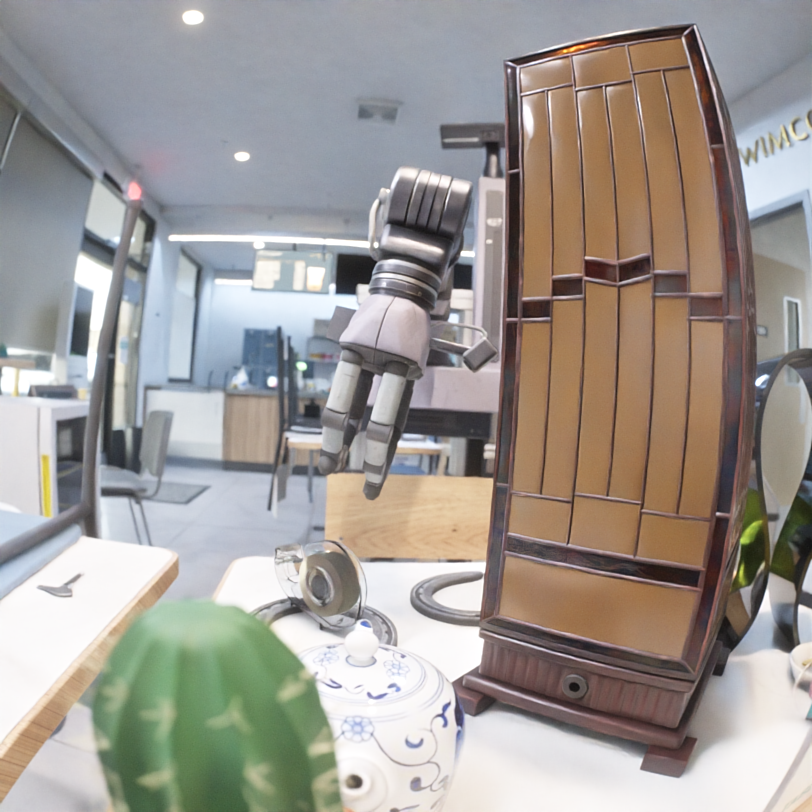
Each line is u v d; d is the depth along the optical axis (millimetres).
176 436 5436
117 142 3499
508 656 295
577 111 270
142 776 65
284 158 4123
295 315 8340
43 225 2857
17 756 169
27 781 670
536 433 290
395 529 1032
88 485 594
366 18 2208
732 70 2052
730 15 1583
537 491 288
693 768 204
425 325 430
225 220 5585
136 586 447
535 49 2374
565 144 278
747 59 1890
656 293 245
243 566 555
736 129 2415
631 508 252
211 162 4131
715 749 216
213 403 5484
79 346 3277
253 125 3477
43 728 210
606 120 259
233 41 2355
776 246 3104
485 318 1254
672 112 232
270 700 77
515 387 299
